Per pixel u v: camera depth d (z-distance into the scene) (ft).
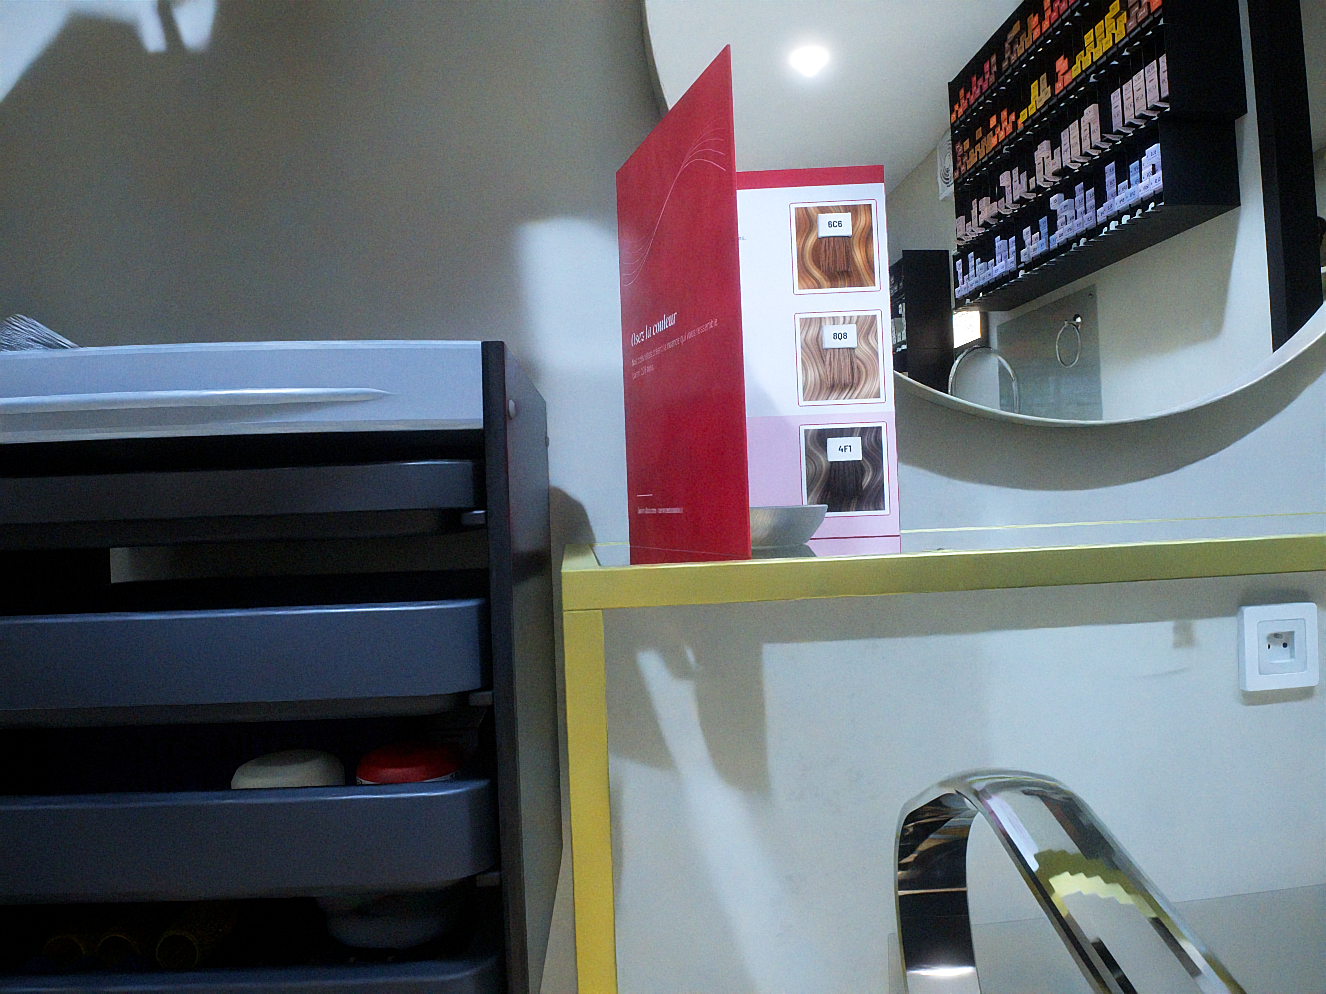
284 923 2.122
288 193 2.547
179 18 2.523
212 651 1.484
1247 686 2.777
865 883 2.679
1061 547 1.532
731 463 1.724
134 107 2.508
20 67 2.478
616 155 2.639
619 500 2.625
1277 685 2.787
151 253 2.508
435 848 1.496
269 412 1.445
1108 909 1.146
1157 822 2.772
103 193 2.497
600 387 2.625
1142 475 2.783
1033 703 2.738
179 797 1.500
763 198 2.345
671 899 2.622
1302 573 2.833
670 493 2.029
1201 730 2.791
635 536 2.265
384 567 2.558
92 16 2.499
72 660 1.473
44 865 1.466
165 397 1.412
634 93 2.647
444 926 2.020
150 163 2.510
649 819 2.620
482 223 2.599
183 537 1.547
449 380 1.506
